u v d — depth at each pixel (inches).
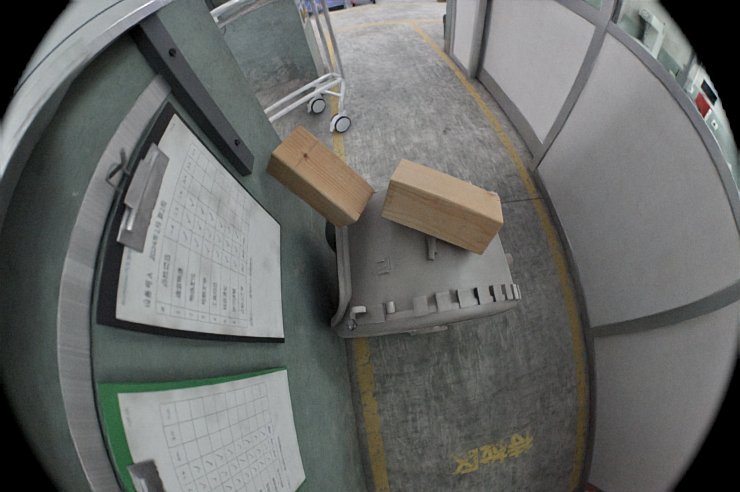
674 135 6.58
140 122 5.41
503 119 47.38
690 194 6.51
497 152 44.22
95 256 3.86
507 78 40.81
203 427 6.03
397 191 15.50
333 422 22.47
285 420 12.04
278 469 9.26
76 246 3.13
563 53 20.77
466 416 29.76
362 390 33.56
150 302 5.54
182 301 7.09
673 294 10.55
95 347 3.38
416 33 68.92
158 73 5.74
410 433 30.19
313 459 15.15
